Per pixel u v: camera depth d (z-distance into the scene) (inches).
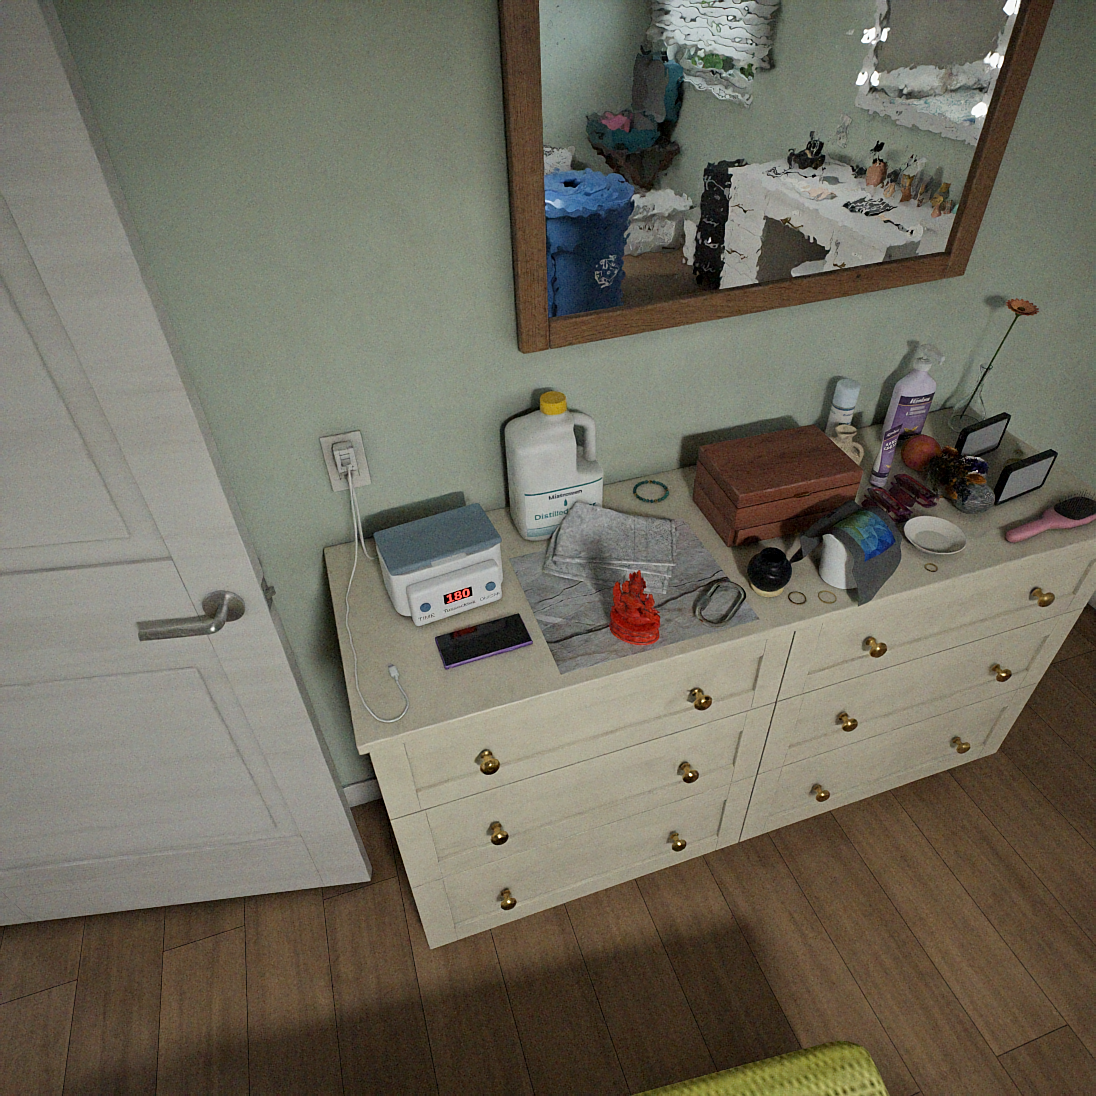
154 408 38.62
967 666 63.68
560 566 54.78
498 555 51.71
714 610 51.39
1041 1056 60.20
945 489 57.71
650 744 54.85
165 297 43.63
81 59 36.11
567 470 53.97
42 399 37.78
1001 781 78.58
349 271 45.96
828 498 55.31
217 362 46.81
